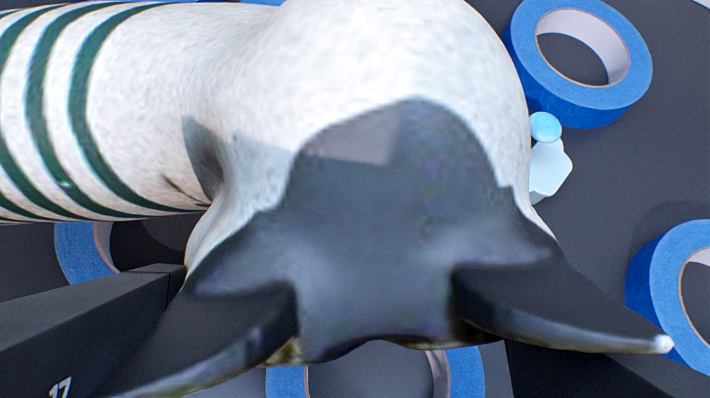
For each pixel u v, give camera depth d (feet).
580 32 1.479
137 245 1.038
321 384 0.989
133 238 1.043
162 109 0.407
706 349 1.062
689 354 1.051
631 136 1.380
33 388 0.206
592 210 1.260
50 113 0.432
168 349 0.262
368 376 1.009
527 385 0.362
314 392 0.980
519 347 0.384
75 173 0.451
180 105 0.391
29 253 0.997
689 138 1.413
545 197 1.253
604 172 1.315
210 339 0.262
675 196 1.322
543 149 1.214
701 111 1.463
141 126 0.424
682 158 1.379
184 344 0.264
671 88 1.481
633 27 1.432
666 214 1.293
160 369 0.246
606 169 1.320
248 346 0.259
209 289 0.308
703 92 1.497
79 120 0.433
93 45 0.438
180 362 0.248
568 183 1.282
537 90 1.305
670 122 1.426
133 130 0.428
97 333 0.258
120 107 0.426
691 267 1.241
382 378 1.012
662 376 0.239
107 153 0.441
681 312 1.088
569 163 1.210
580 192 1.277
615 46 1.424
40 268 0.989
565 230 1.224
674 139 1.402
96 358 0.260
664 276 1.117
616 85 1.330
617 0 1.601
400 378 1.018
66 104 0.431
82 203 0.482
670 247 1.151
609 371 0.260
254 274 0.301
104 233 1.001
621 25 1.428
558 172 1.194
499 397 1.036
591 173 1.307
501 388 1.044
